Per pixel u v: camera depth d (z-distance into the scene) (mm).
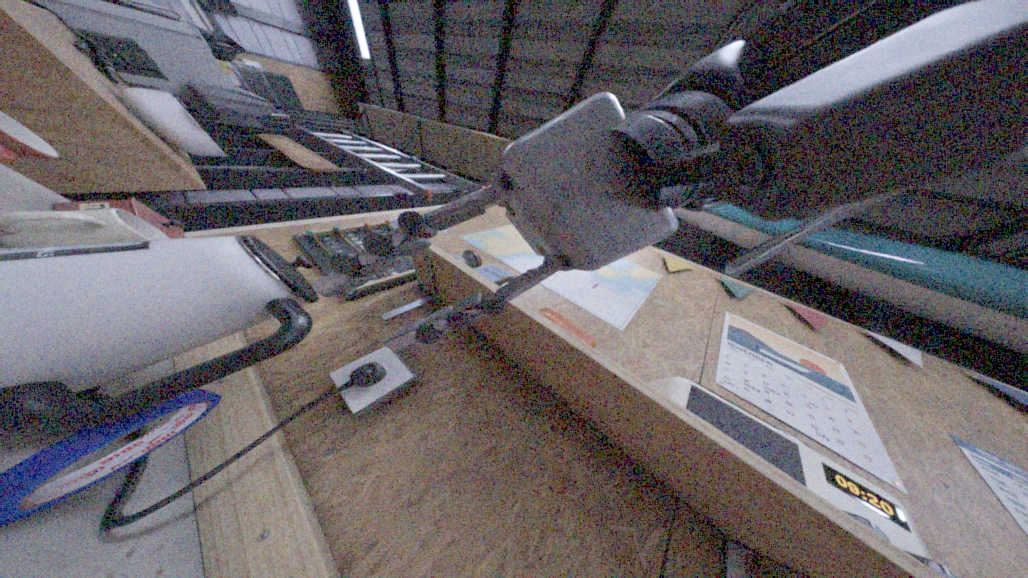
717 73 68
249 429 241
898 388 504
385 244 97
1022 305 607
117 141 544
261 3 2452
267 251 198
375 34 2671
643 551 229
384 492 232
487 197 97
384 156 1327
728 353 499
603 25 1604
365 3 2487
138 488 174
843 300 918
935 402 488
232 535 185
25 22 433
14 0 484
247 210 686
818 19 64
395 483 239
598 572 213
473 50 2203
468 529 221
